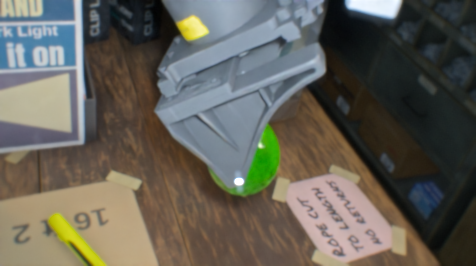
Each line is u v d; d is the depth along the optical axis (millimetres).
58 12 583
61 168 671
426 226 1843
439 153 1758
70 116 679
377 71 2045
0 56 592
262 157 338
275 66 271
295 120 843
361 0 242
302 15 286
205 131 310
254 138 303
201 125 308
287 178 725
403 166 2001
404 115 1913
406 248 654
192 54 281
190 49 291
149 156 716
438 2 1749
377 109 2126
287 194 698
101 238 590
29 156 679
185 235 614
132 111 793
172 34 1012
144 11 924
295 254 618
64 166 675
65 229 573
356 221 678
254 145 308
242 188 343
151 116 790
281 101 274
